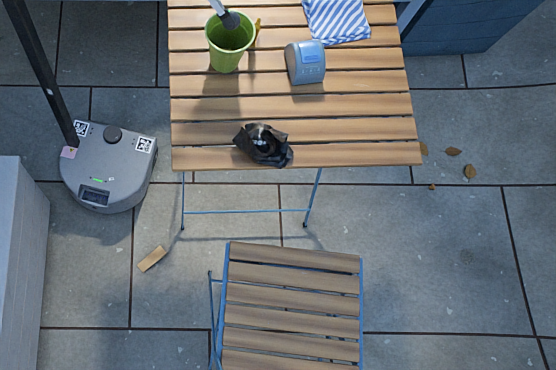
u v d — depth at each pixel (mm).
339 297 1263
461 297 1734
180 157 1084
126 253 1783
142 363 1673
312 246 1789
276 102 1122
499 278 1753
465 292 1739
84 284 1751
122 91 1975
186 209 1831
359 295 1275
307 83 1130
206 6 1200
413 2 1600
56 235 1804
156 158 1872
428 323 1709
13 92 1975
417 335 1698
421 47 1956
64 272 1764
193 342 1692
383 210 1827
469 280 1752
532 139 1906
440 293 1739
